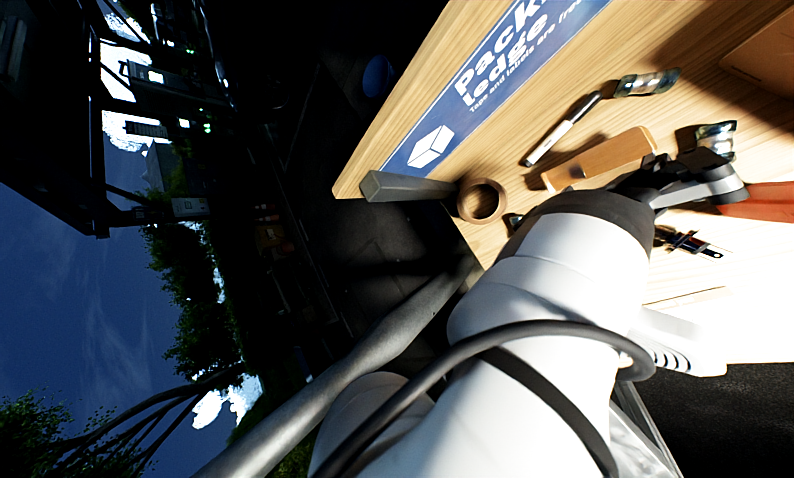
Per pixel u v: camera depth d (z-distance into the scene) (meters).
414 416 0.058
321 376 0.444
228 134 3.695
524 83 0.200
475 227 0.418
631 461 0.341
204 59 4.241
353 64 1.689
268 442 0.312
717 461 0.676
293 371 5.628
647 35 0.210
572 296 0.069
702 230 0.211
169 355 8.510
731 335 0.206
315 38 1.991
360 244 2.122
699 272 0.218
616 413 0.354
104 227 2.441
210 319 9.205
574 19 0.146
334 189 0.229
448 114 0.187
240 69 1.917
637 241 0.086
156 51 4.308
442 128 0.206
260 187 4.032
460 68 0.140
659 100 0.215
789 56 0.139
